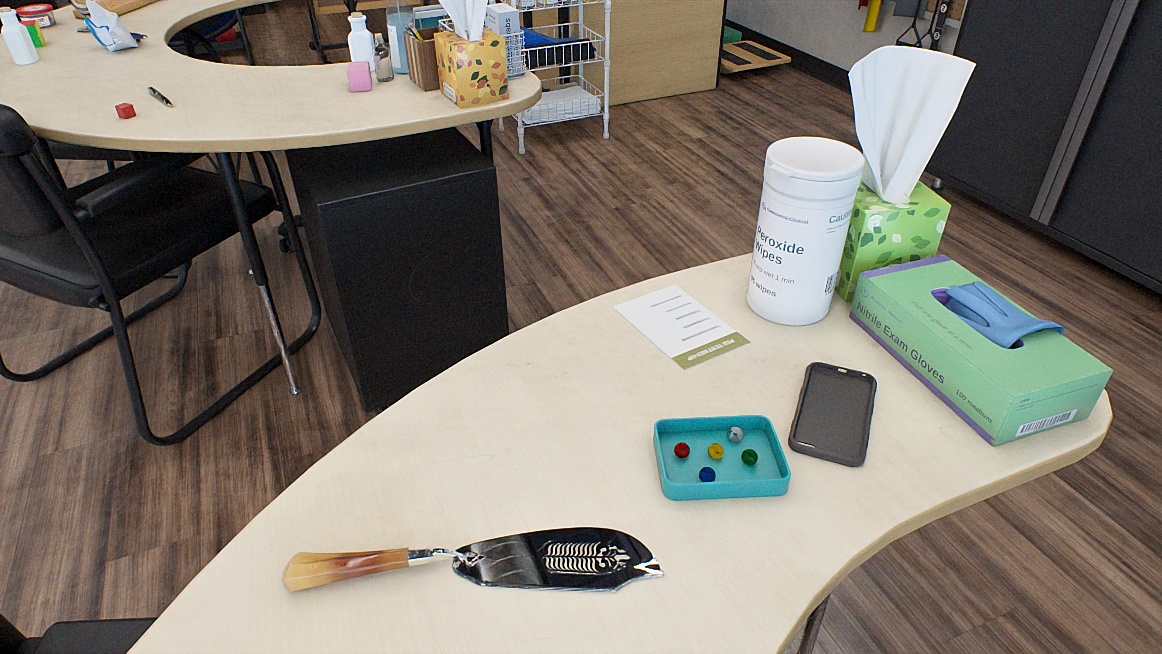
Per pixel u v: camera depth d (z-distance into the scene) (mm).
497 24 1636
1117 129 2145
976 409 758
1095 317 2176
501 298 1797
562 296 2303
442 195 1581
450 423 787
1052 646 1357
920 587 1459
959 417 784
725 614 602
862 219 894
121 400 1938
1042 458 737
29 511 1643
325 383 1982
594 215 2730
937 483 711
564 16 3329
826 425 775
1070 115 2235
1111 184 2198
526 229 2652
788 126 3405
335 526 679
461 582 630
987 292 847
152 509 1643
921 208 896
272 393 1952
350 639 589
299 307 2273
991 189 2580
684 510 689
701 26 3602
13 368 2051
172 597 1463
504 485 716
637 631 591
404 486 717
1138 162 2114
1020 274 2369
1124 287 2301
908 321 829
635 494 705
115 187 1496
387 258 1599
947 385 791
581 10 3241
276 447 1792
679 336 903
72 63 1845
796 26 4002
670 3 3476
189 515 1628
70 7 2322
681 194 2860
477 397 820
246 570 642
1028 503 1624
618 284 2353
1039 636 1373
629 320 931
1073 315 2186
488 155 1850
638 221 2689
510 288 2343
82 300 1567
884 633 1382
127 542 1572
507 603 613
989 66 2475
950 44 3140
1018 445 750
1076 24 2182
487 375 850
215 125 1492
